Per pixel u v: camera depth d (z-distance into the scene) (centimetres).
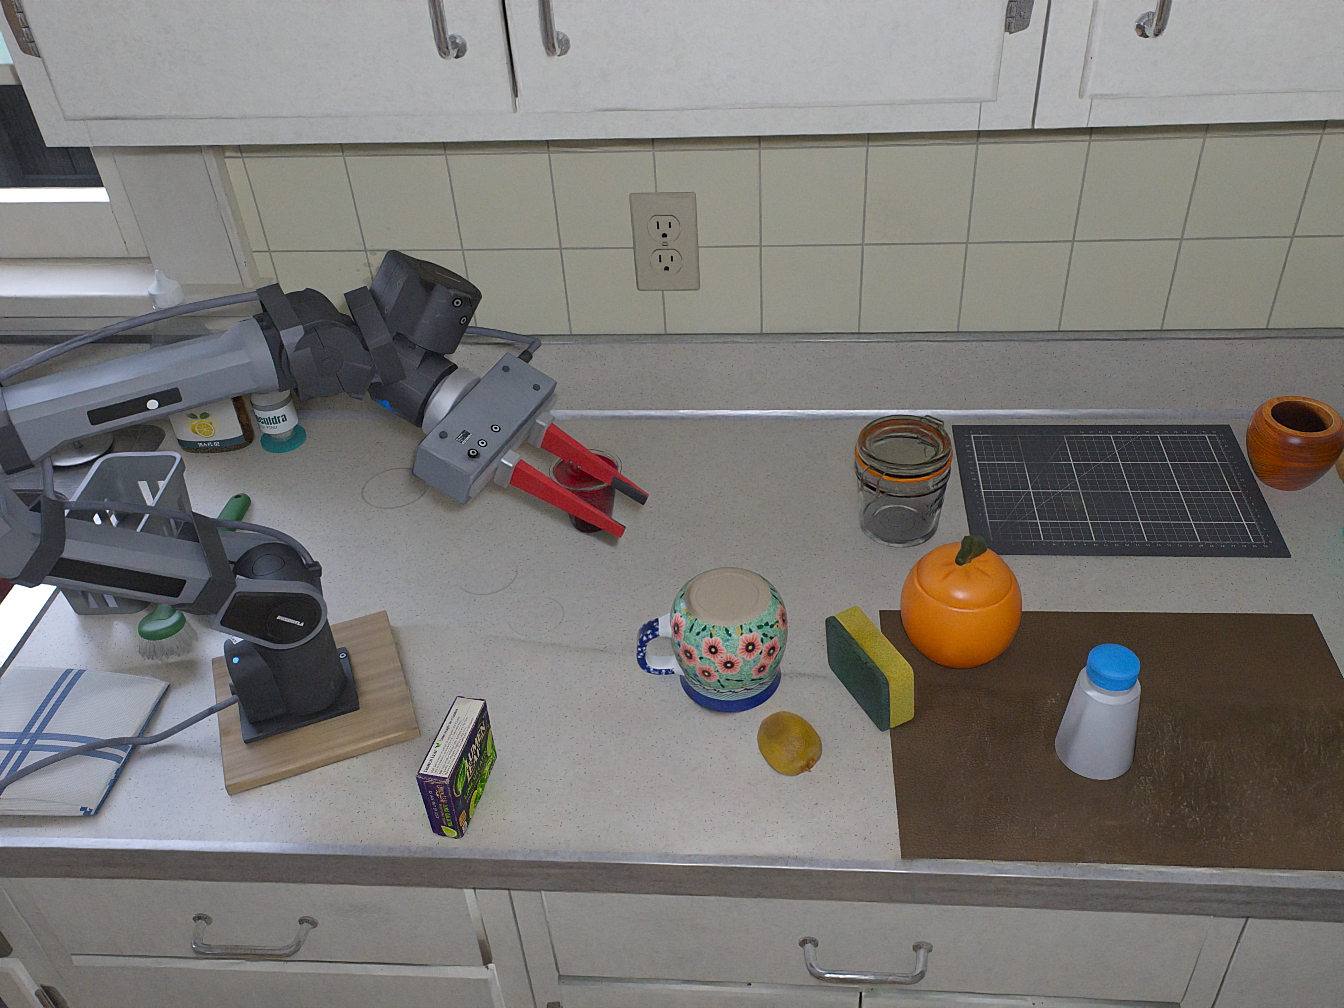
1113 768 100.5
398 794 104.3
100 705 112.1
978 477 133.0
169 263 137.9
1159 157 123.6
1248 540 123.0
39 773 106.1
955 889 96.7
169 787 106.2
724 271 134.9
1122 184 125.6
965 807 99.9
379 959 113.5
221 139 97.1
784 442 140.4
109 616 123.5
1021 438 138.1
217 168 129.5
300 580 101.9
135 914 111.6
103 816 104.2
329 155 129.9
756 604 105.3
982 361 138.1
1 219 142.9
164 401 88.3
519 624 119.5
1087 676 97.8
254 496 137.6
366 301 95.2
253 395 140.7
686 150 126.6
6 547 87.5
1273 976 106.6
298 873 101.8
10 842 102.6
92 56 92.5
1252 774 101.1
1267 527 124.4
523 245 134.7
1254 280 131.1
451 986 115.5
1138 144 122.9
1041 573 121.3
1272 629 113.5
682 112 93.0
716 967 110.3
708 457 138.9
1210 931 103.4
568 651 116.3
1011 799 100.2
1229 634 113.3
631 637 117.3
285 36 90.4
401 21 89.1
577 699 111.5
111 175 138.4
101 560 92.5
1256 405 139.1
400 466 140.6
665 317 139.0
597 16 87.9
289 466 141.7
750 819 100.4
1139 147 123.1
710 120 93.2
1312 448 123.5
